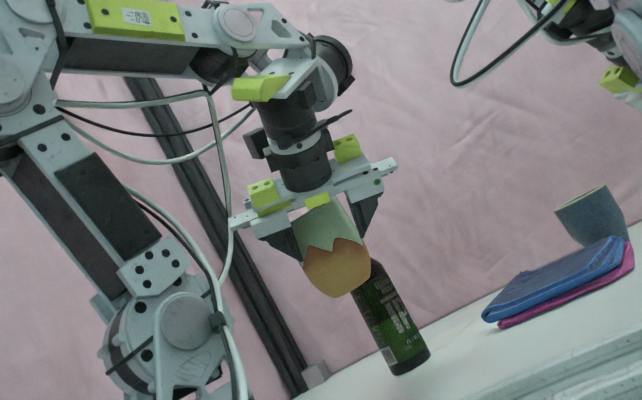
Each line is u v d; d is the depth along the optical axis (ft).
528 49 3.777
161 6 2.081
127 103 2.170
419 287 4.125
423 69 4.022
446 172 3.991
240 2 4.455
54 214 1.781
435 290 4.094
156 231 1.753
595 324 2.050
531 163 3.804
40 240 3.404
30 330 3.081
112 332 1.722
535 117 3.784
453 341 3.065
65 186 1.689
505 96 3.830
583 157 3.709
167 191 4.420
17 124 1.701
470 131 3.944
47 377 3.033
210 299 1.771
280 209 2.502
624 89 2.264
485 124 3.903
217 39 2.168
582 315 2.244
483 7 1.861
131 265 1.673
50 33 1.831
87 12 1.949
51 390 3.017
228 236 2.542
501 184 3.898
